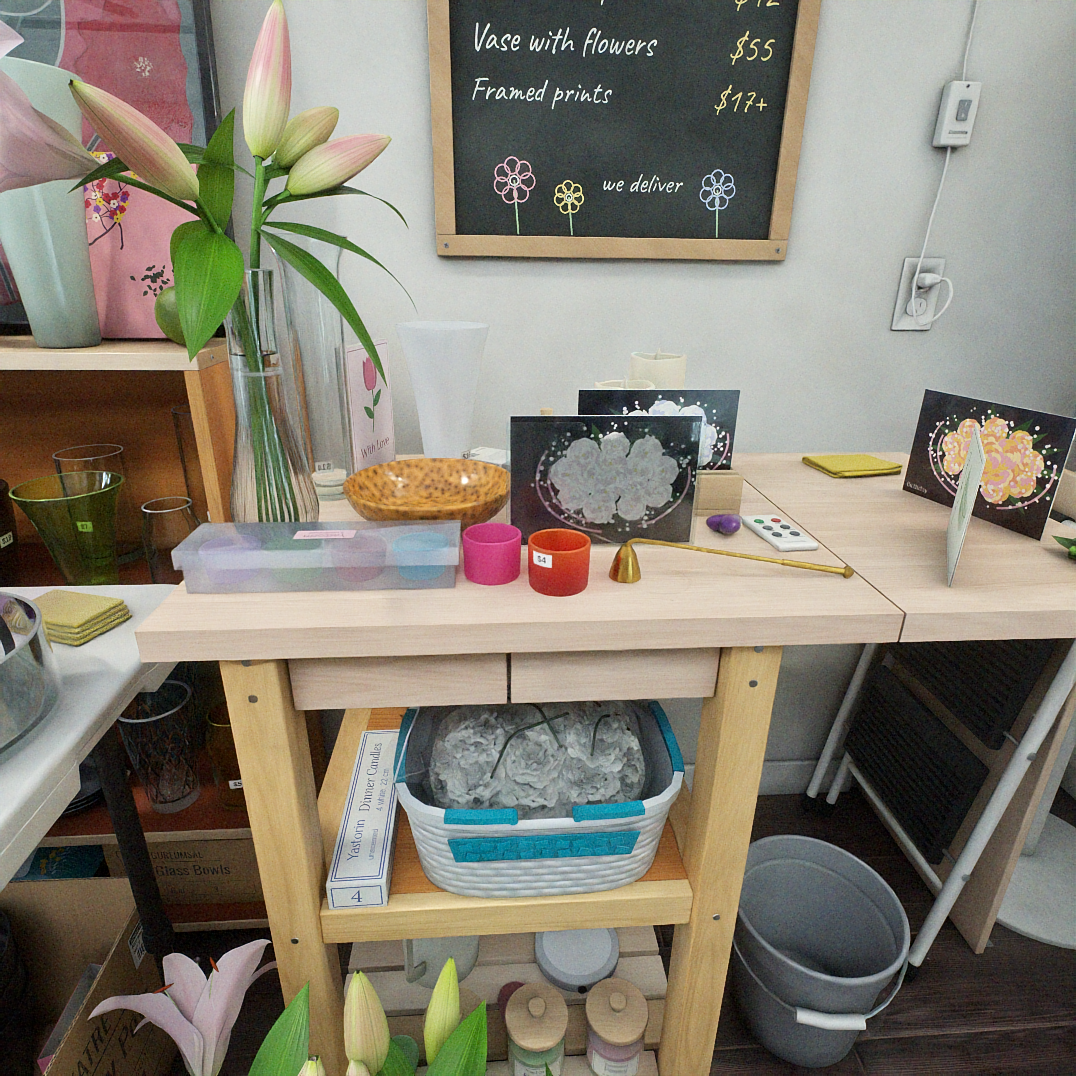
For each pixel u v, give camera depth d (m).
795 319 1.136
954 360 1.182
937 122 1.035
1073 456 1.268
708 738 0.634
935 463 0.797
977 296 1.143
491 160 1.009
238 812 1.106
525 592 0.567
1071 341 1.184
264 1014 1.061
